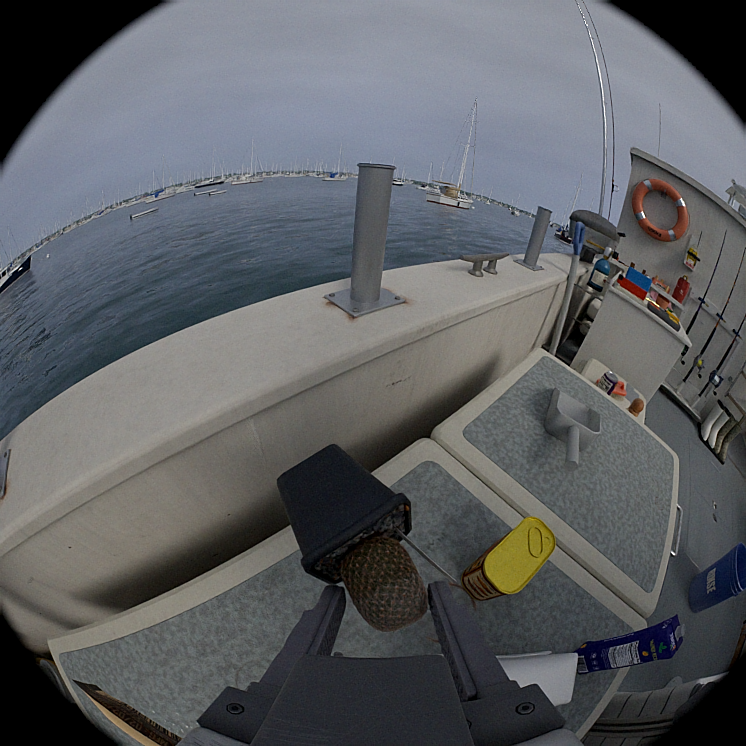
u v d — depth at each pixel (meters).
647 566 0.271
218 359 0.317
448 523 0.356
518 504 0.387
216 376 0.294
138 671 0.104
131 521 0.255
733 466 1.136
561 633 0.223
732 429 1.124
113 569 0.247
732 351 1.080
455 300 0.512
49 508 0.119
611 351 1.074
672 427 1.482
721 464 1.170
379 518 0.134
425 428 0.804
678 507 0.368
